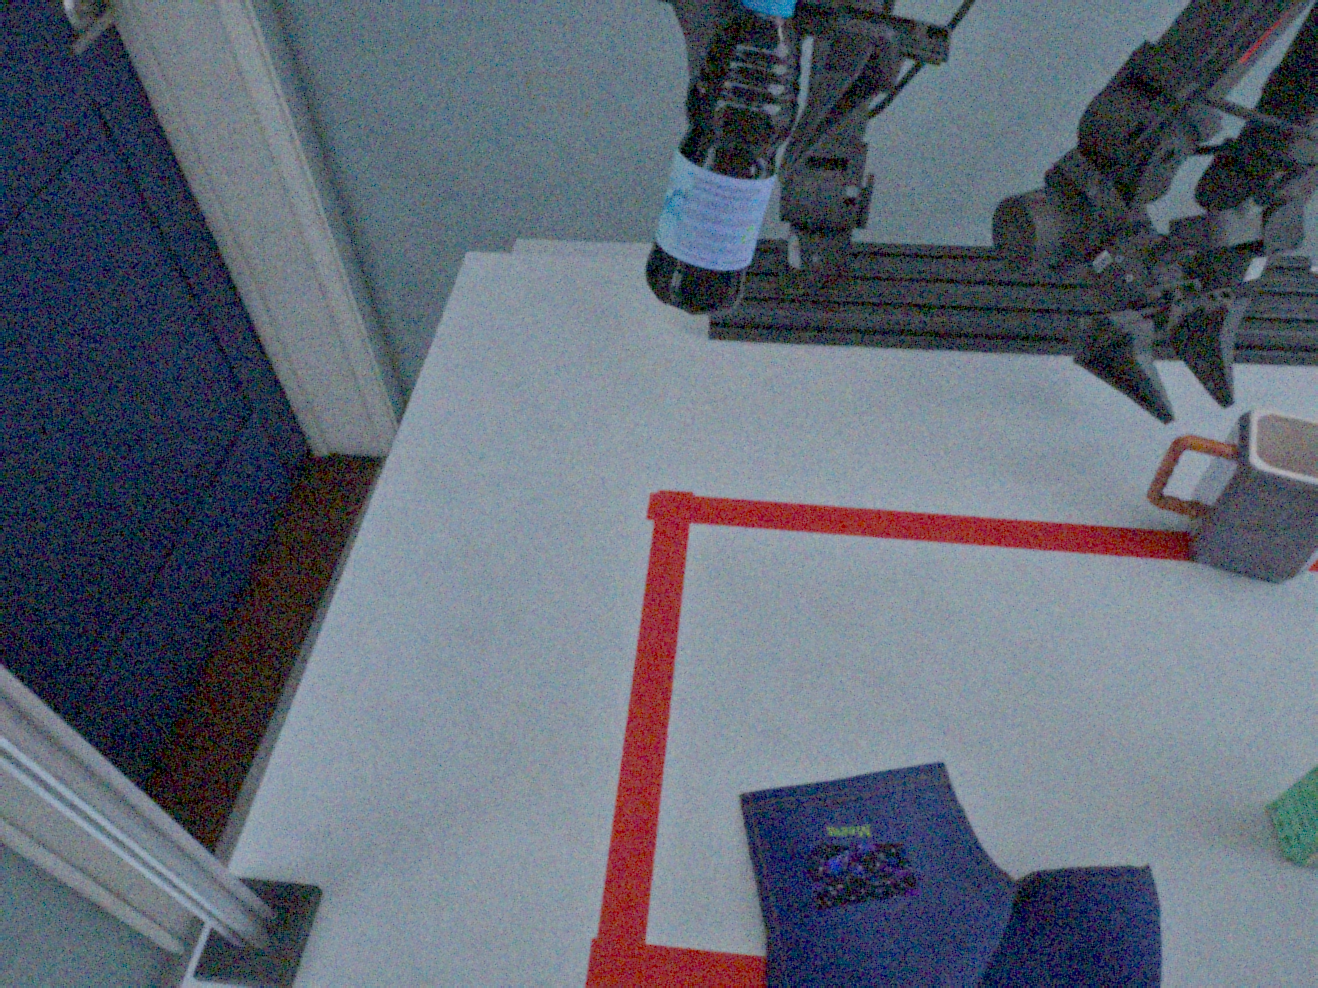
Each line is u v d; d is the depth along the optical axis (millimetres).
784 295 940
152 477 1551
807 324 932
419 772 676
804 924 592
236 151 1528
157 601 1586
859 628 741
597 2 1438
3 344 1234
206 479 1709
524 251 1072
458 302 1013
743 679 715
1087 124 744
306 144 1640
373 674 728
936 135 1527
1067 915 581
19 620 1298
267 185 1569
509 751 684
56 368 1327
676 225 507
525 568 787
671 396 912
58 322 1324
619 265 1046
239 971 586
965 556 781
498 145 1643
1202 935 593
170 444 1591
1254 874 615
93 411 1405
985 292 933
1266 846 626
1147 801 647
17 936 1126
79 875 1195
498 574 784
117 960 1313
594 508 826
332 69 1577
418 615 761
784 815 642
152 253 1508
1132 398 760
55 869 1152
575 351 958
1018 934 591
